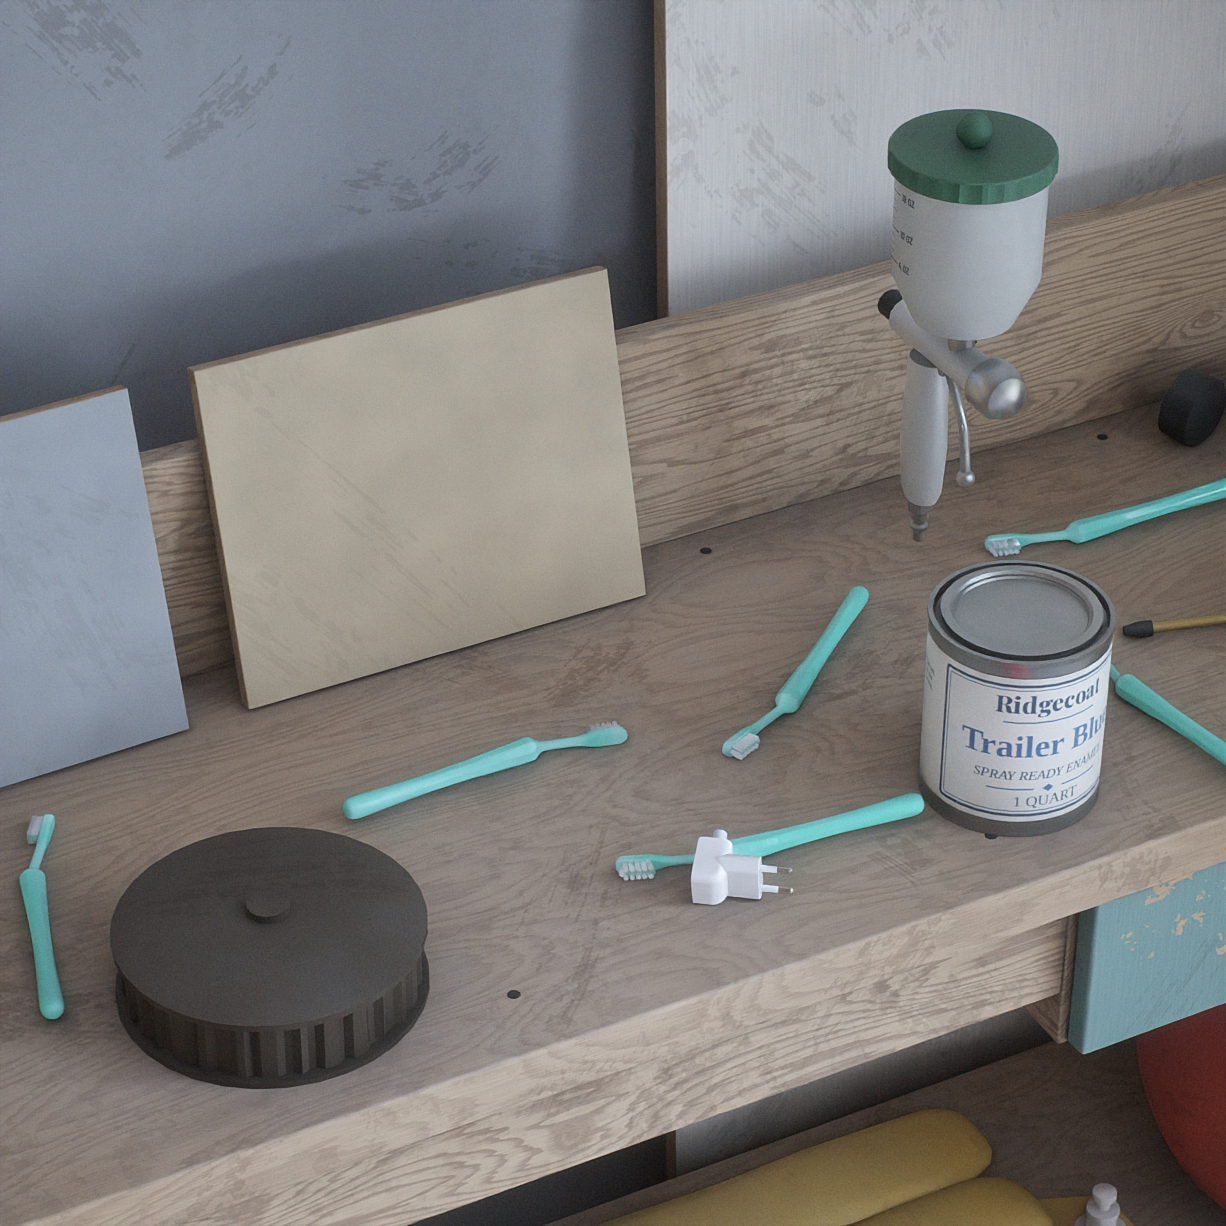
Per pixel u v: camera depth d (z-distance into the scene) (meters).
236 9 2.222
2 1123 1.940
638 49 2.378
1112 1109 2.818
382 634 2.280
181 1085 1.966
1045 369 2.503
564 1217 2.913
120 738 2.214
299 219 2.320
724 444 2.399
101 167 2.232
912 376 2.295
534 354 2.276
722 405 2.381
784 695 2.247
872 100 2.420
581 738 2.218
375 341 2.223
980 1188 2.718
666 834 2.153
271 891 2.013
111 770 2.205
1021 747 2.115
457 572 2.292
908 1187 2.721
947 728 2.134
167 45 2.212
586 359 2.293
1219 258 2.529
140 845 2.143
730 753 2.214
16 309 2.254
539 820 2.164
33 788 2.189
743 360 2.371
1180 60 2.530
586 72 2.368
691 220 2.395
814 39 2.374
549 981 2.040
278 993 1.953
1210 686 2.280
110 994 2.029
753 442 2.410
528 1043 1.995
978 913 2.105
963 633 2.106
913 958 2.098
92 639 2.188
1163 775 2.202
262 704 2.255
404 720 2.249
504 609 2.315
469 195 2.373
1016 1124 2.804
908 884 2.113
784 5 2.350
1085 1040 2.227
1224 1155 2.612
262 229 2.310
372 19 2.271
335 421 2.226
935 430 2.305
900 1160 2.741
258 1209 1.991
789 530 2.431
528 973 2.045
